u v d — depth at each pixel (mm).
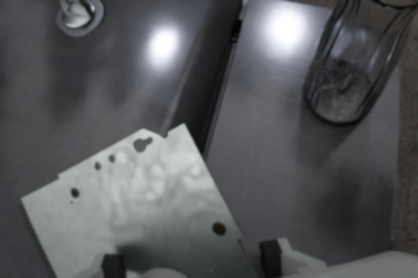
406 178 1282
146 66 393
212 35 427
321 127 391
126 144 194
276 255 169
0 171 312
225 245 168
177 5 447
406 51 1617
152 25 428
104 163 196
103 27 426
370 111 397
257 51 452
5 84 374
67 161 324
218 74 417
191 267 170
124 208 188
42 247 201
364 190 346
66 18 424
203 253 170
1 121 346
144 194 186
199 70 397
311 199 346
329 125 391
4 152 325
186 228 175
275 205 345
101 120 352
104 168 195
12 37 415
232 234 168
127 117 355
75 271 190
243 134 391
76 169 201
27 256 263
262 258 180
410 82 1524
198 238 172
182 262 172
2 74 382
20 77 381
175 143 186
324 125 392
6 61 394
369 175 355
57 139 338
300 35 463
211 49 416
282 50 451
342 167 363
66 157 326
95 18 431
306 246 318
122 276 167
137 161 190
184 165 182
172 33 420
